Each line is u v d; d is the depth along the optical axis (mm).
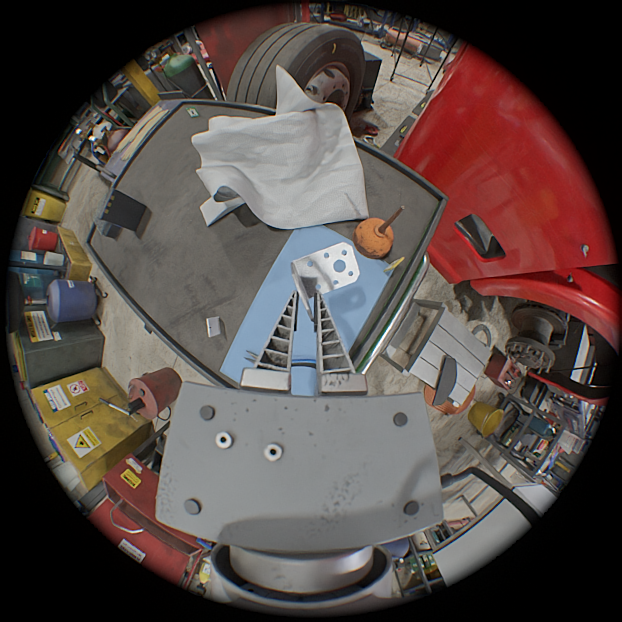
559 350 752
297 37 227
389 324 342
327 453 56
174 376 1226
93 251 248
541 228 234
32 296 524
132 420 1101
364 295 258
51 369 580
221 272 258
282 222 248
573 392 434
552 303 330
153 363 1286
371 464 54
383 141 1196
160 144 244
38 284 607
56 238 909
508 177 229
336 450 57
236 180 193
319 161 242
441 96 221
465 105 178
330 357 104
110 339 1282
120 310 1268
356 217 244
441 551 477
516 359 780
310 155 219
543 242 252
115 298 1263
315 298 141
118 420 972
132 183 249
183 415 58
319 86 498
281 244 256
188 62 292
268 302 258
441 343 766
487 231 532
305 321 259
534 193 194
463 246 568
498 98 99
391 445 59
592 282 162
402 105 1163
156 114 463
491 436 1178
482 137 205
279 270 256
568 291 245
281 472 50
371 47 1071
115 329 1277
